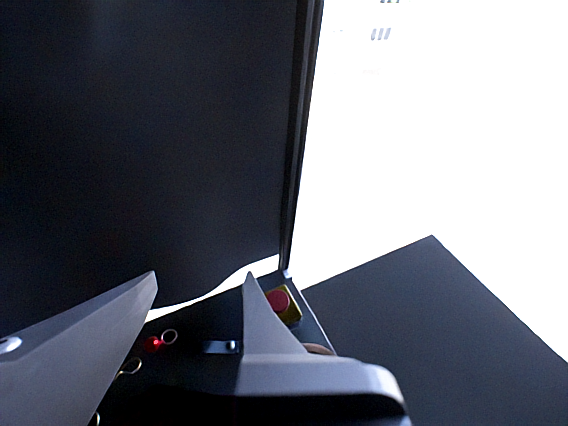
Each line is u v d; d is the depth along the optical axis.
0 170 0.257
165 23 0.243
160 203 0.348
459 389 1.316
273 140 0.392
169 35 0.250
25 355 0.069
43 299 0.383
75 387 0.083
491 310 1.610
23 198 0.284
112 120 0.259
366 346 1.410
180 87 0.282
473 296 1.662
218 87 0.309
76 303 0.426
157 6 0.232
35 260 0.344
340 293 1.599
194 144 0.333
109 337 0.095
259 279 0.581
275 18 0.283
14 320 0.372
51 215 0.307
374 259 1.784
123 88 0.248
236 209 0.461
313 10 0.255
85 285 0.412
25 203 0.288
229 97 0.323
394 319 1.520
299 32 0.270
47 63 0.214
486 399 1.299
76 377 0.083
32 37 0.201
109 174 0.293
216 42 0.277
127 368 0.451
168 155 0.315
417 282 1.694
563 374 1.410
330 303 1.552
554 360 1.452
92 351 0.088
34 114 0.232
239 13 0.268
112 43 0.225
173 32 0.251
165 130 0.296
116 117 0.259
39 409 0.073
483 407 1.276
